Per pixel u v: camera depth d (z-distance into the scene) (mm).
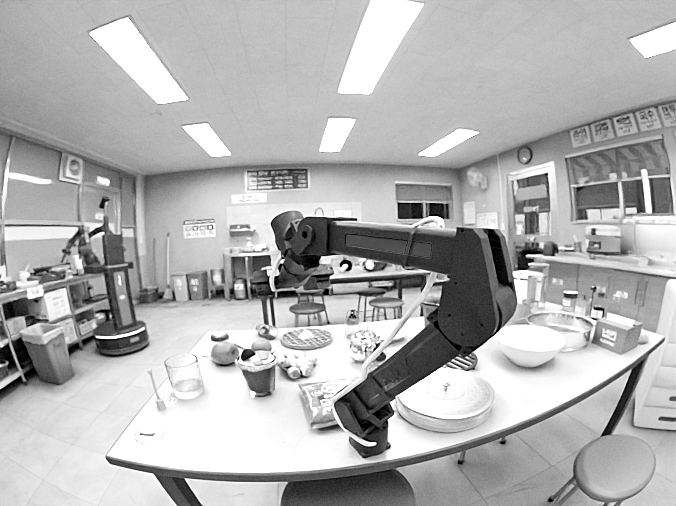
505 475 802
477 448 1032
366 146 4175
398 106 2683
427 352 276
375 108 2751
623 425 776
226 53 1549
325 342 861
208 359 751
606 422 877
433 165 5348
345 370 691
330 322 3275
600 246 2086
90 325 2339
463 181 5363
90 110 1811
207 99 2241
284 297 4732
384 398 327
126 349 2123
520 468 816
